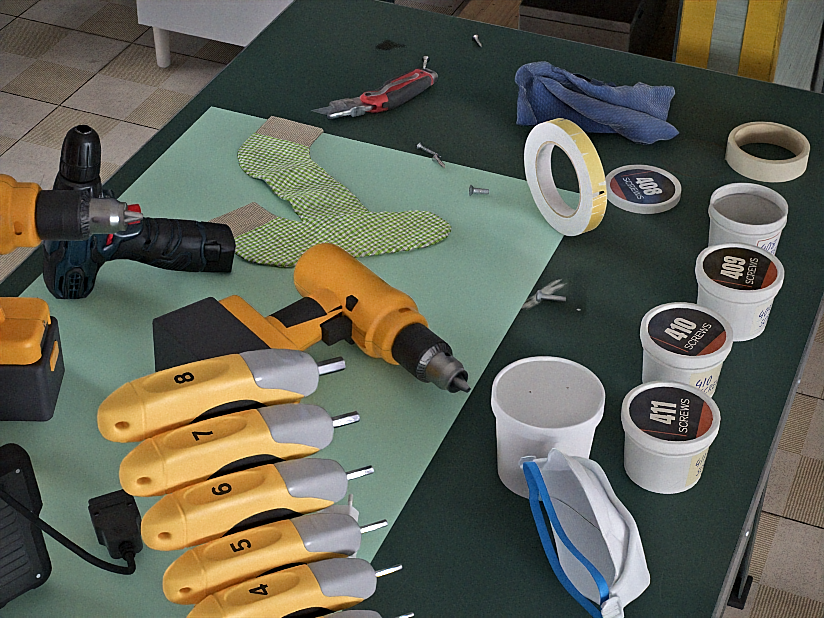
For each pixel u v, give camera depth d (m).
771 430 1.442
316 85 1.912
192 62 3.578
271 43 1.992
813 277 1.628
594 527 1.321
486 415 1.449
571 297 1.592
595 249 1.658
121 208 1.327
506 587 1.285
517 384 1.349
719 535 1.336
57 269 1.536
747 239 1.603
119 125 3.359
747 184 1.650
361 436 1.421
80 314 1.550
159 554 1.303
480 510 1.353
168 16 3.439
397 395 1.466
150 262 1.568
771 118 1.876
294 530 1.040
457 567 1.301
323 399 1.459
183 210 1.695
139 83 3.499
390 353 1.466
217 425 1.048
